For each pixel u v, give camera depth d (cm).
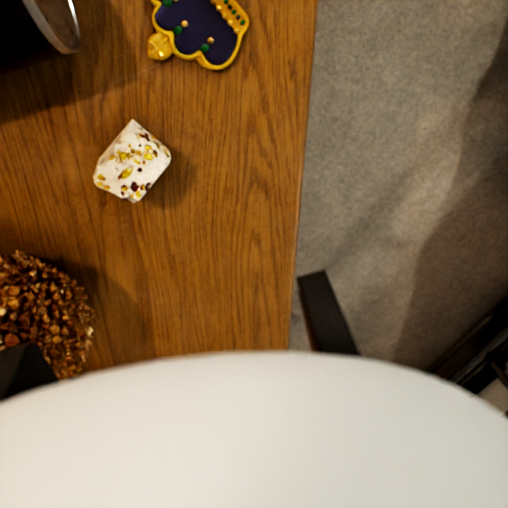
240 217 49.4
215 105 43.4
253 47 41.3
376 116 121.9
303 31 41.0
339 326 5.7
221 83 42.5
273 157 46.4
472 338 164.3
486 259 148.0
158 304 53.8
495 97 122.4
